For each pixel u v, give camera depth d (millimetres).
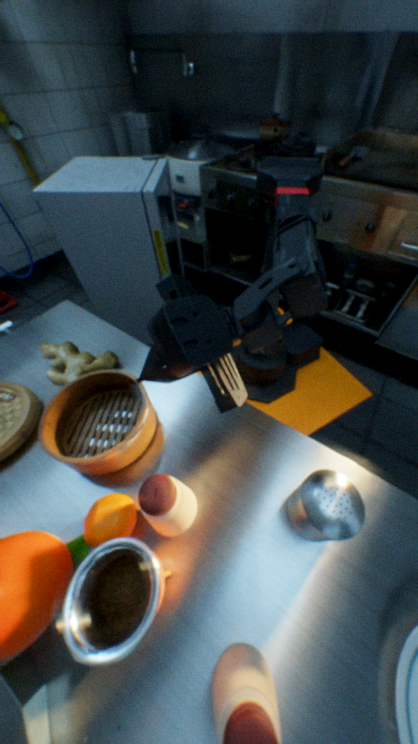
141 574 280
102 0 1688
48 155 1809
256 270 1797
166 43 1733
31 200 1841
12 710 232
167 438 395
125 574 276
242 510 335
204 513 332
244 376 628
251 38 1488
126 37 1844
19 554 230
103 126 2015
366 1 1256
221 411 257
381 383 1439
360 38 1272
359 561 302
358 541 315
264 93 1620
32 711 217
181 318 158
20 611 209
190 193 1725
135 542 234
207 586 287
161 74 1876
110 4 1730
